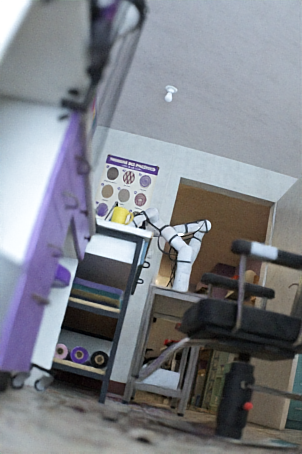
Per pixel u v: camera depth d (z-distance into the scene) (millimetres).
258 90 3347
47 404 1358
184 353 3492
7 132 1151
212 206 5632
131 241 2364
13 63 1029
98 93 3861
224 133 4040
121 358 3795
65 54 965
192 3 2653
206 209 5762
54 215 1239
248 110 3625
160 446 1018
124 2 1131
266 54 2946
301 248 3381
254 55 2988
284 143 3949
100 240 2363
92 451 738
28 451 593
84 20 853
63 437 808
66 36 904
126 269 2495
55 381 3193
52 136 1162
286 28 2661
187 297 2712
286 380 2966
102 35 654
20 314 1095
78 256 2115
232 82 3334
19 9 609
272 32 2730
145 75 3490
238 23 2732
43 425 890
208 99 3614
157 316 3577
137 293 3971
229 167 4423
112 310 2267
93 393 2851
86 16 858
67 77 1050
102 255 2342
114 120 4240
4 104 1174
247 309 1633
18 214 1092
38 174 1127
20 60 1013
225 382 1763
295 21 2581
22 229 1083
